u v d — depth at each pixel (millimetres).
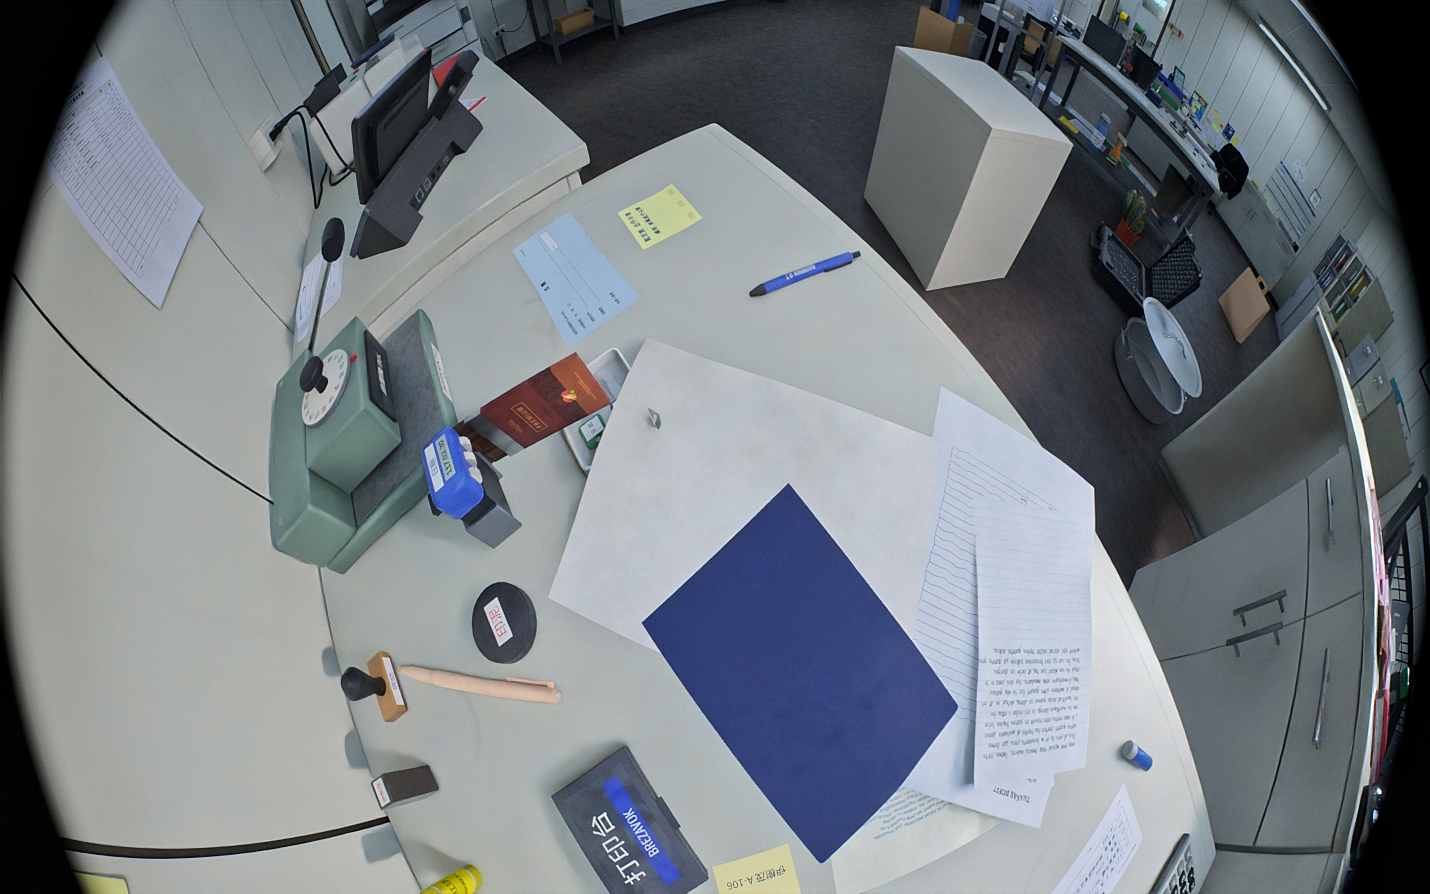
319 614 299
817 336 380
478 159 471
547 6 1863
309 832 155
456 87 403
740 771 264
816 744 266
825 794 253
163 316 134
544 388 290
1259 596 308
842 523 319
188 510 154
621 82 2014
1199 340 1327
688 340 382
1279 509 316
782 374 367
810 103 1835
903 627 290
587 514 325
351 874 168
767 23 2395
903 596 297
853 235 428
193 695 106
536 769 264
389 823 245
